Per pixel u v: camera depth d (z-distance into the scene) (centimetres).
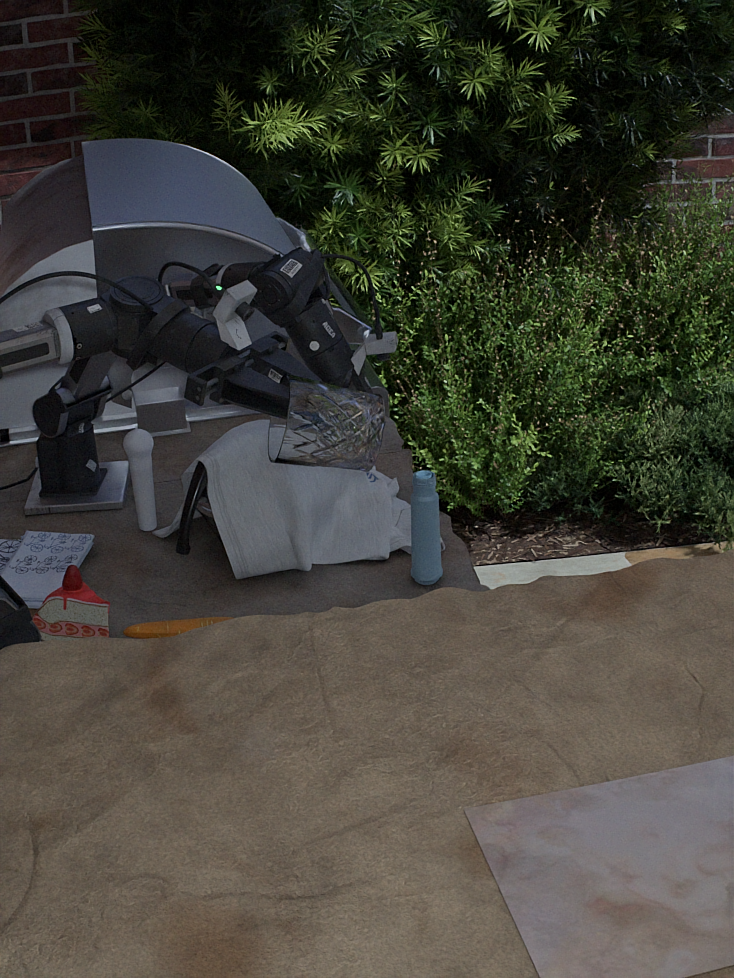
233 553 185.9
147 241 227.4
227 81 342.8
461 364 395.8
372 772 125.5
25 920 108.3
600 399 418.1
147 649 145.8
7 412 235.2
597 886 109.7
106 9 340.3
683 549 393.1
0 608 147.7
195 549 198.2
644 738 127.9
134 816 120.7
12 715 135.3
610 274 397.5
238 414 240.9
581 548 396.2
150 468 200.2
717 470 409.3
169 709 135.7
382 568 191.1
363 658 142.7
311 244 296.7
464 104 367.1
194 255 230.1
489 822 118.0
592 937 104.4
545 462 411.0
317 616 150.6
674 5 367.9
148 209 233.4
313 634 147.3
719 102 387.0
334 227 375.2
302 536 186.6
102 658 144.4
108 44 341.6
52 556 193.8
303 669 141.3
